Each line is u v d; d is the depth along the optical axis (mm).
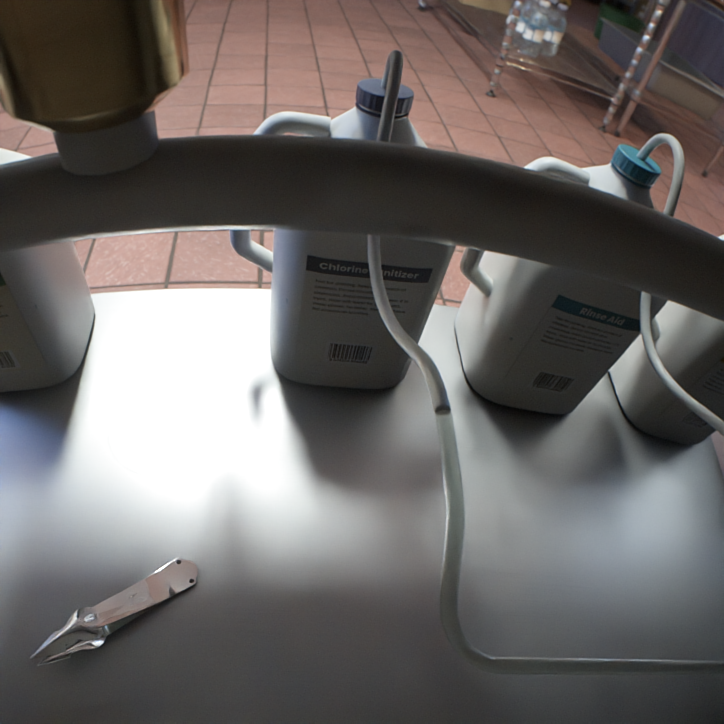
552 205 151
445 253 323
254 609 454
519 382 451
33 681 444
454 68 1040
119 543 470
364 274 349
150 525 473
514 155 892
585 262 169
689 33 1228
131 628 453
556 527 468
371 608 453
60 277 414
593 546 463
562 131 951
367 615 452
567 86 1075
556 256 171
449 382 506
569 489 477
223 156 155
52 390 511
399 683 438
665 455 489
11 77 101
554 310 351
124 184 161
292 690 439
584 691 432
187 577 458
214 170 158
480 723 429
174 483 482
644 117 1060
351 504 475
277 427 494
